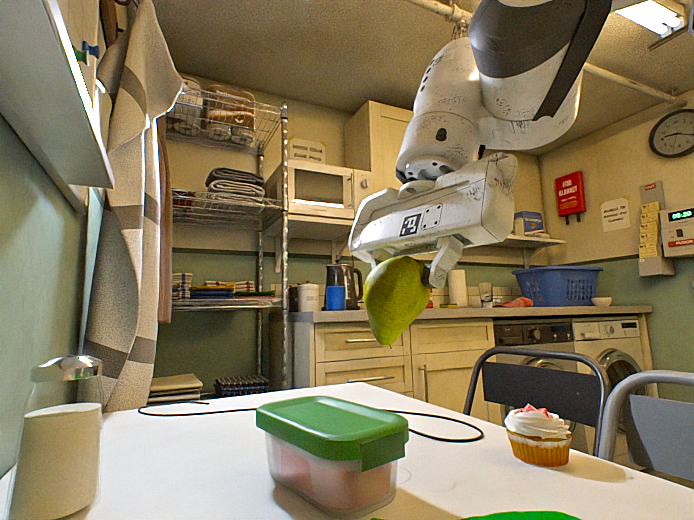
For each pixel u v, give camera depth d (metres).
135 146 0.835
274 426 0.375
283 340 1.488
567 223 2.777
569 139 2.764
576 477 0.390
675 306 2.219
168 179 1.221
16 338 0.459
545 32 0.322
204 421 0.627
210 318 1.798
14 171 0.430
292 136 2.117
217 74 1.921
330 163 2.201
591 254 2.642
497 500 0.344
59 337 0.657
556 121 0.406
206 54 1.778
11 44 0.285
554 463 0.415
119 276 0.802
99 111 0.960
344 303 1.491
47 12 0.256
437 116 0.417
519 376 1.107
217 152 1.923
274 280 1.958
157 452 0.491
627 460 2.124
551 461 0.415
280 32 1.650
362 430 0.327
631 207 2.438
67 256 0.683
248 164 1.985
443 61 0.454
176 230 1.788
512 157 0.352
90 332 0.769
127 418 0.666
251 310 1.886
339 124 2.265
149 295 0.841
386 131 2.041
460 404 1.659
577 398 0.956
